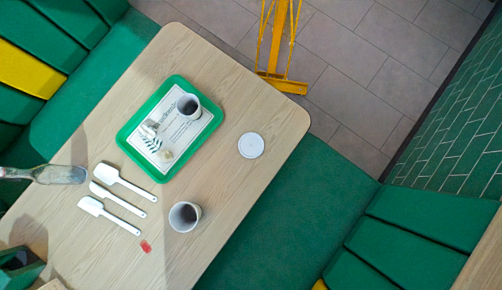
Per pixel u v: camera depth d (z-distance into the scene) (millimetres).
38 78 1168
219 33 1819
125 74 990
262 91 957
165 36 1009
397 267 770
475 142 1013
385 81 1717
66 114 1283
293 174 1184
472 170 928
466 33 1747
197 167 922
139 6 1880
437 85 1699
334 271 1006
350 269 936
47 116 1289
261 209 1171
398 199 960
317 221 1155
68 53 1212
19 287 821
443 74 1709
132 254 884
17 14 977
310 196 1170
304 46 1779
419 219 816
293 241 1144
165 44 1003
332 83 1729
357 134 1669
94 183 919
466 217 686
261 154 921
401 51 1746
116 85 984
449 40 1744
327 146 1203
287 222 1156
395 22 1781
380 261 841
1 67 1032
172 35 1008
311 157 1193
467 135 1089
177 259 876
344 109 1698
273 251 1139
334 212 1159
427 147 1324
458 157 1047
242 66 976
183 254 878
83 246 895
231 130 939
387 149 1646
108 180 912
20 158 1258
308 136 1224
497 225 587
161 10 1867
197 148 914
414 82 1708
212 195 905
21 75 1106
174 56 993
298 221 1156
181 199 907
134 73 989
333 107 1703
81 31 1202
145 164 923
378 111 1687
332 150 1199
